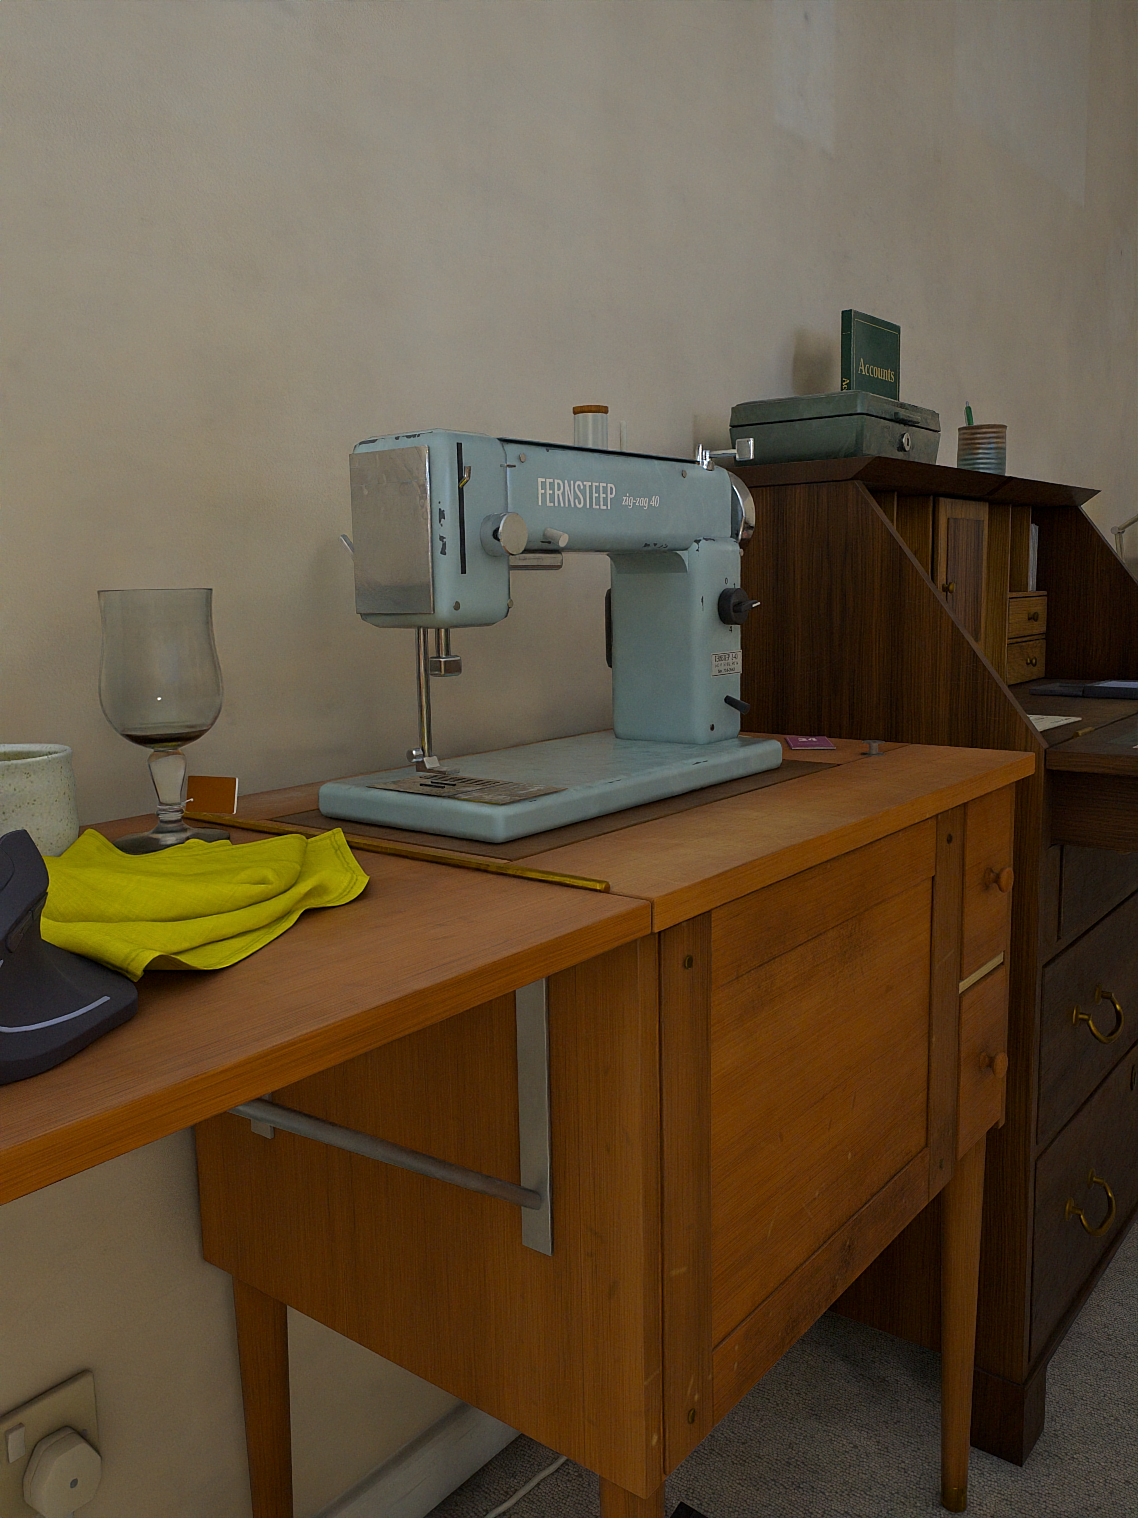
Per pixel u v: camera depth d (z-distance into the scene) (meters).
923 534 1.533
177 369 0.924
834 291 1.745
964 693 1.213
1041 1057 1.231
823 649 1.302
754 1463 1.285
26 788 0.698
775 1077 0.791
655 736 1.045
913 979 0.964
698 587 1.003
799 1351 1.469
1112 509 2.944
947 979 1.013
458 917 0.611
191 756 0.957
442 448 0.763
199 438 0.943
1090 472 2.782
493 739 1.236
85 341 0.865
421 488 0.767
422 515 0.770
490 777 0.874
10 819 0.695
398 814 0.816
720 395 1.527
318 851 0.762
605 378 1.340
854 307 1.798
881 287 1.865
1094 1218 1.443
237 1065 0.433
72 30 0.841
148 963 0.516
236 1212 0.924
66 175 0.845
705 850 0.744
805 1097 0.827
